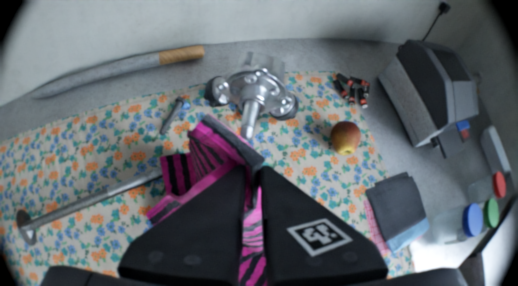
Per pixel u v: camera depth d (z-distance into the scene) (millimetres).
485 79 707
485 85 716
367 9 539
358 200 450
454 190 510
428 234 447
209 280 61
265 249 98
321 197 440
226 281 61
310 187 444
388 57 653
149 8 390
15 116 376
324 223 86
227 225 86
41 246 299
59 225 327
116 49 447
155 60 469
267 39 577
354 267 63
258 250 344
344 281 63
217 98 417
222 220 88
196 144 219
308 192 440
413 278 52
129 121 432
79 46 389
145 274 61
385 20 590
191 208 96
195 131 131
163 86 475
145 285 52
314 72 557
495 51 603
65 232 325
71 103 422
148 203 382
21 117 380
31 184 337
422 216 441
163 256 67
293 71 547
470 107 440
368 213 441
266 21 521
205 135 132
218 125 133
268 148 460
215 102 425
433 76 418
